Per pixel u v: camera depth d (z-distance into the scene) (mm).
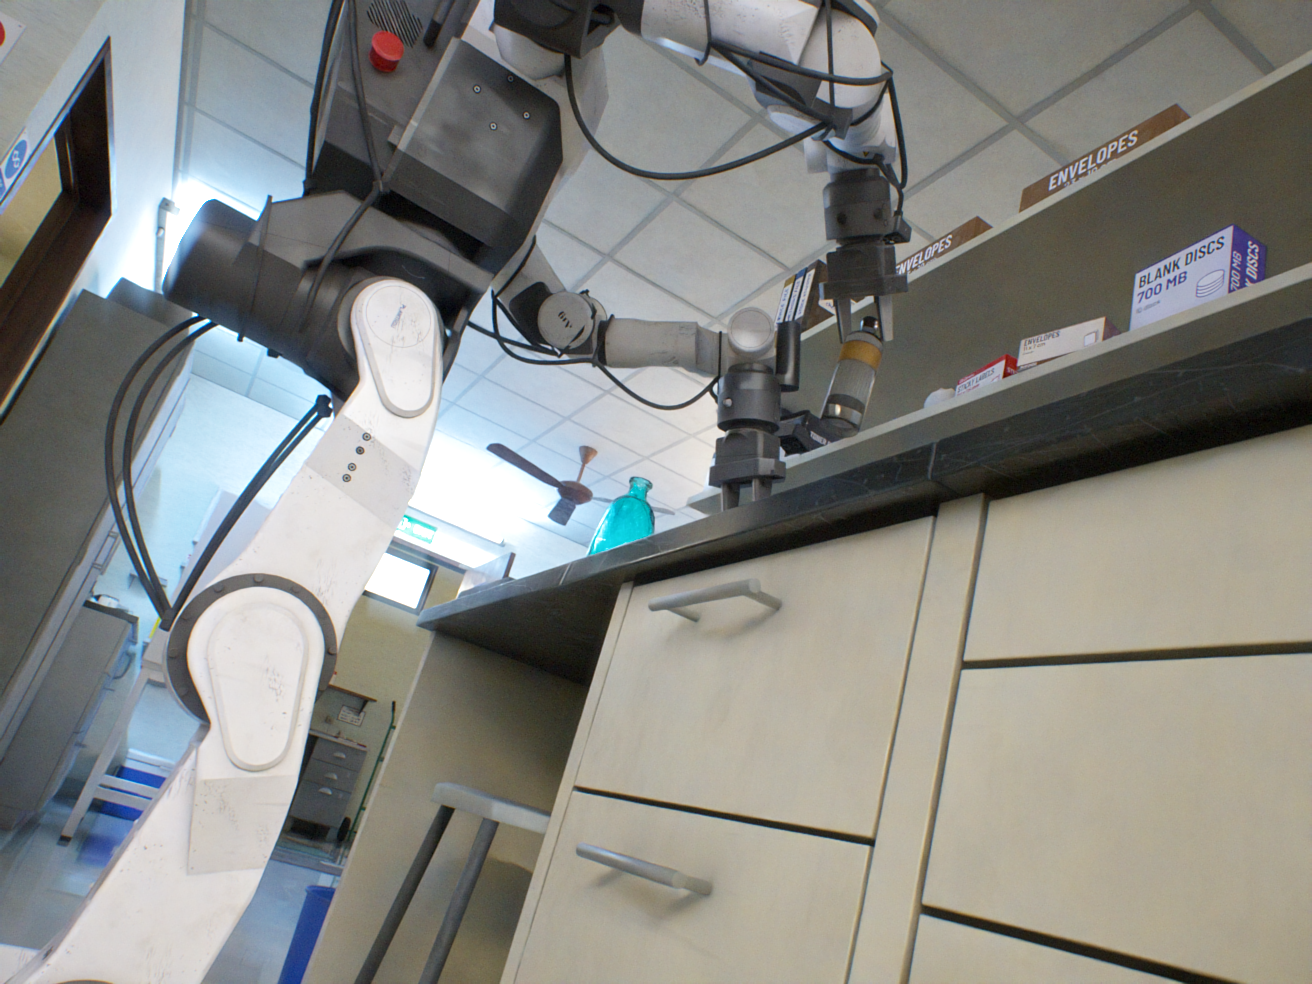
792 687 705
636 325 1337
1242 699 414
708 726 783
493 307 1321
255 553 874
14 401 3120
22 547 3007
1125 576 493
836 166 1220
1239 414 462
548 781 1760
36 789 3690
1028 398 1289
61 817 4382
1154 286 1183
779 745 689
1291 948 360
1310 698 390
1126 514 508
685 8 931
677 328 1332
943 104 2486
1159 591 472
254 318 934
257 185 3746
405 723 1652
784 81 941
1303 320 431
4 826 3624
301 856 5765
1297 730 390
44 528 3045
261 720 808
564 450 5448
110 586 5525
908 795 560
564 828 934
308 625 850
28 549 3014
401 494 938
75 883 2995
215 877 810
